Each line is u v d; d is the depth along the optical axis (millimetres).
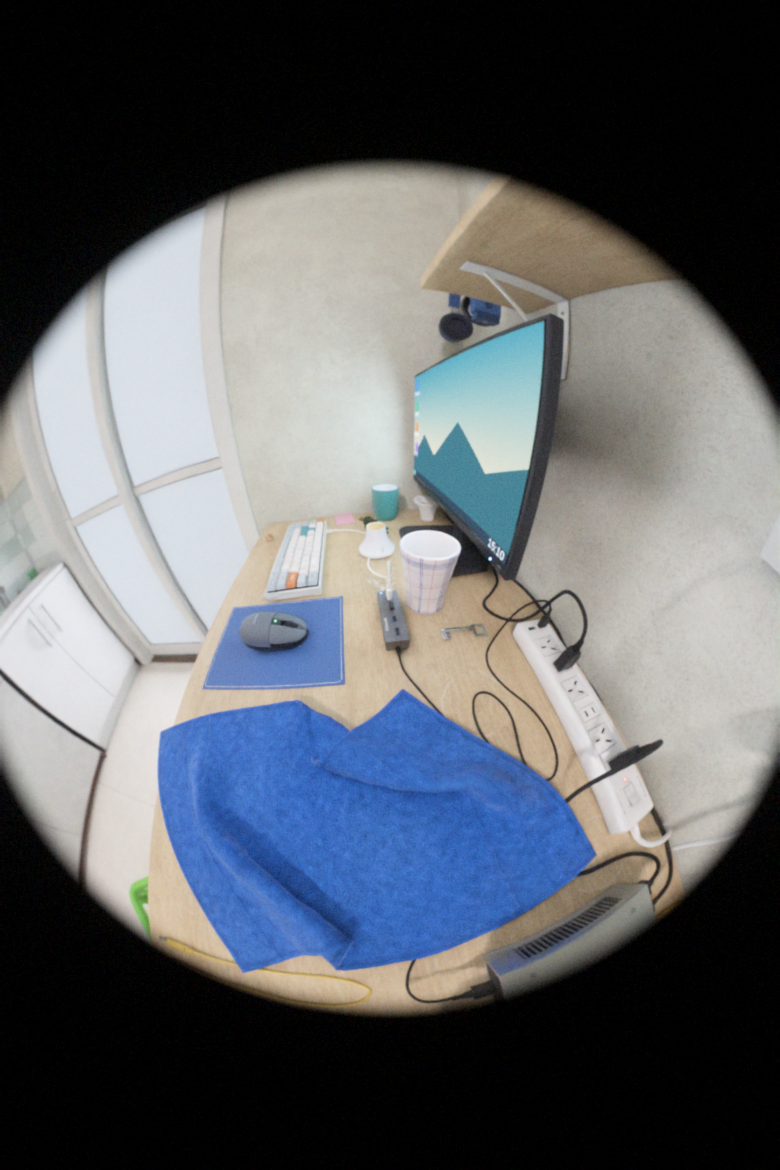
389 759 195
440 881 111
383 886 110
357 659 314
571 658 230
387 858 131
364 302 349
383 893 104
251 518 670
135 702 830
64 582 512
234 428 504
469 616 371
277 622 319
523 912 70
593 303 108
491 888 97
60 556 500
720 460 70
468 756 202
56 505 418
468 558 480
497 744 216
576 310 137
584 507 269
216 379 396
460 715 248
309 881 108
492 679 282
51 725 293
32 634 307
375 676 293
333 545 556
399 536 584
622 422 168
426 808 168
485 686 275
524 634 301
